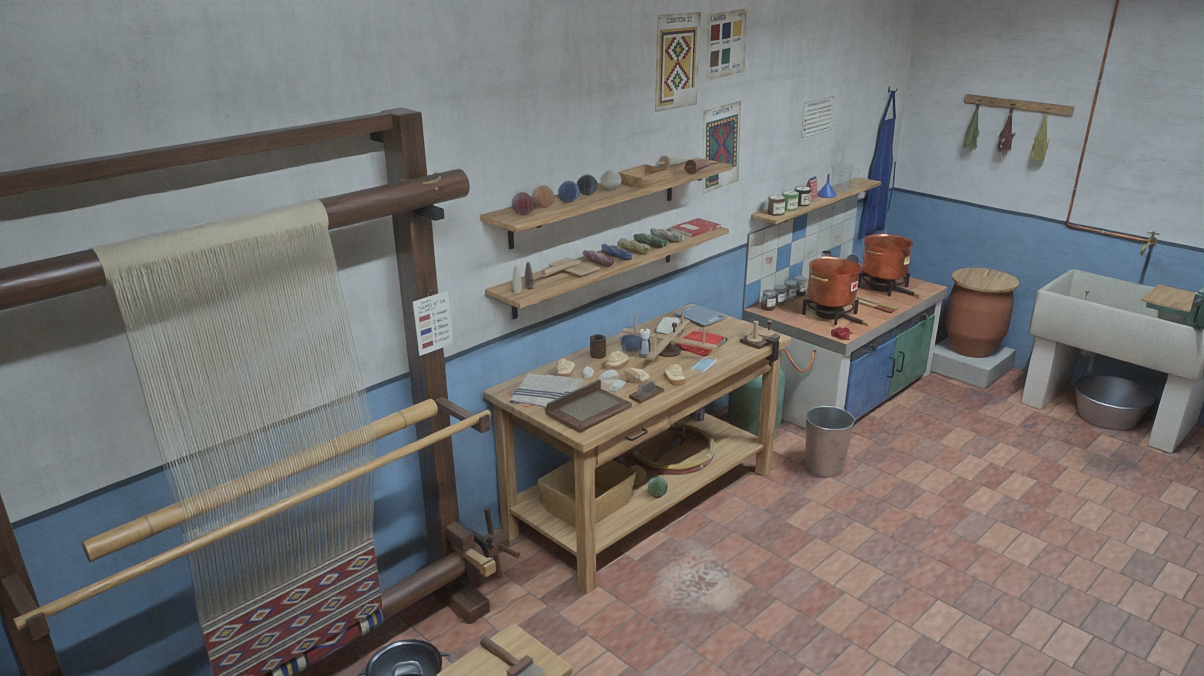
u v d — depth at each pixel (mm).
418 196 2932
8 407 2582
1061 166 5182
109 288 2677
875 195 5779
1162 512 4329
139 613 3061
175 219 2751
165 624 3142
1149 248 4985
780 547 4111
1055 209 5278
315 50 2902
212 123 2743
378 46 3053
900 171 5904
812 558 4038
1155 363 4673
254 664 3007
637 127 4070
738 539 4167
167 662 3193
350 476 2871
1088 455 4794
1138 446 4877
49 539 2775
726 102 4467
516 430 4106
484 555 3684
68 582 2857
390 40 3078
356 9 2959
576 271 3829
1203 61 4551
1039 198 5324
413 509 3803
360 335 3351
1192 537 4153
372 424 2920
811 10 4738
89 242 2600
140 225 2685
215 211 2830
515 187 3667
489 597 3825
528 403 3748
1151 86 4744
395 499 3716
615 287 4294
